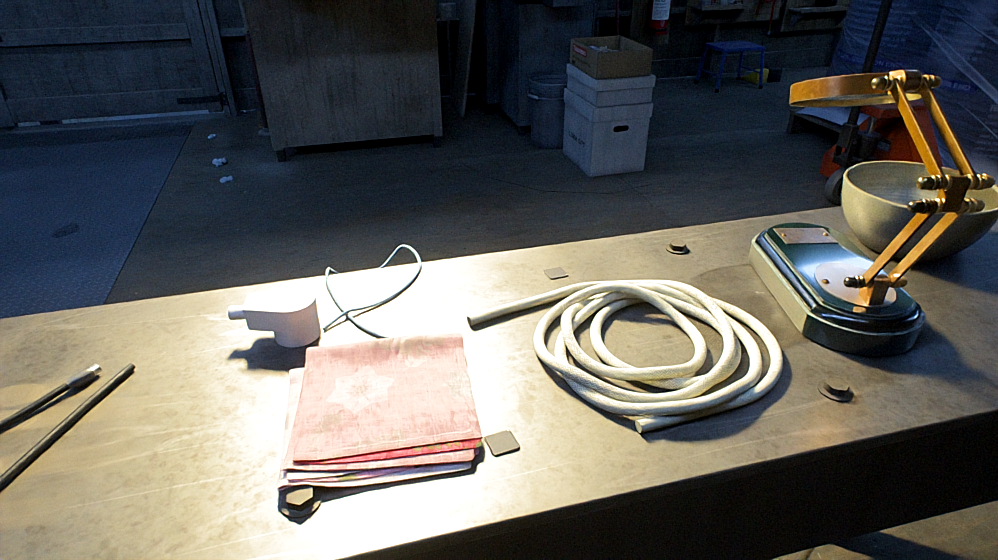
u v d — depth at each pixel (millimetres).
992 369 524
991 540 1385
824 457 455
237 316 552
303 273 2414
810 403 490
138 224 2793
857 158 2726
